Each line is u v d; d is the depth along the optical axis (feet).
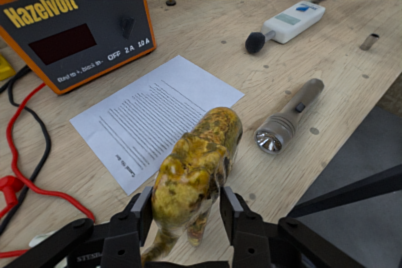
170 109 0.976
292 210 1.978
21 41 0.764
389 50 1.224
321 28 1.398
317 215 3.355
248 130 0.893
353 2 1.627
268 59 1.201
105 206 0.712
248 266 0.176
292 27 1.234
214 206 0.702
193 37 1.371
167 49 1.292
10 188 0.706
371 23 1.421
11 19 0.705
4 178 0.717
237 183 0.749
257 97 1.014
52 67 0.899
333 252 0.218
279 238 0.264
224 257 0.612
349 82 1.063
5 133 0.919
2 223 0.669
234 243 0.208
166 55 1.253
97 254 0.260
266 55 1.226
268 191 0.729
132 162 0.809
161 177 0.361
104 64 1.064
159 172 0.371
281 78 1.096
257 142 0.824
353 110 0.947
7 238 0.659
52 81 0.939
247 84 1.074
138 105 0.997
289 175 0.763
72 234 0.242
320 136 0.864
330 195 1.425
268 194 0.722
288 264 0.264
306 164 0.788
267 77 1.104
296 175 0.762
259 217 0.291
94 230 0.276
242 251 0.196
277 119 0.758
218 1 1.705
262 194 0.723
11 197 0.683
